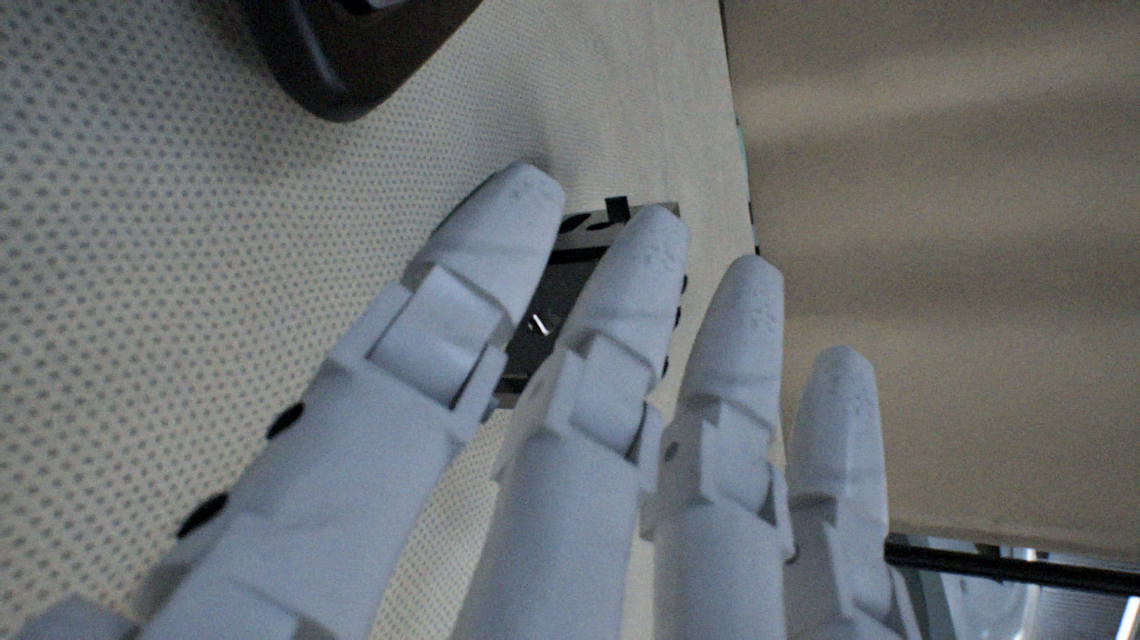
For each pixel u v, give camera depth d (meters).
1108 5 0.394
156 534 0.081
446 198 0.142
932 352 0.580
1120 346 0.517
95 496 0.075
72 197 0.074
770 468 0.076
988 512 0.665
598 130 0.230
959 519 0.695
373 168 0.121
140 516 0.079
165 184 0.084
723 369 0.081
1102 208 0.474
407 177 0.130
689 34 0.372
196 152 0.088
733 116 0.502
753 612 0.057
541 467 0.055
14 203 0.069
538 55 0.188
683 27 0.359
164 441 0.082
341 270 0.112
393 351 0.055
